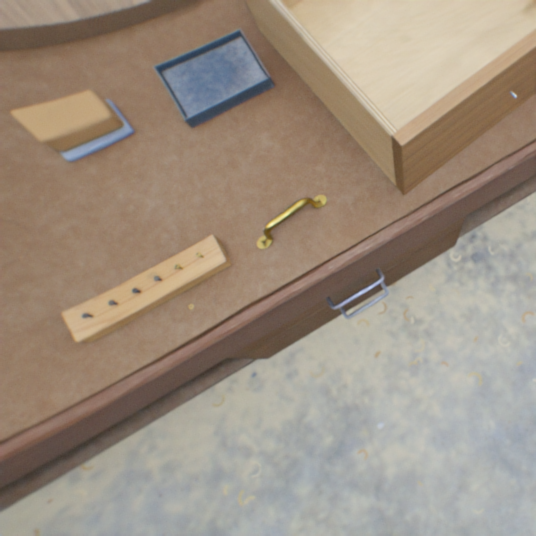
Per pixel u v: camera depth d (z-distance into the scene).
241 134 0.600
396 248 0.622
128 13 0.624
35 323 0.535
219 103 0.588
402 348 1.239
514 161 0.594
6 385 0.519
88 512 1.140
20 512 1.147
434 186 0.583
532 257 1.309
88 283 0.547
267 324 0.594
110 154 0.590
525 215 1.342
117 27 0.631
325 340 1.243
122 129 0.590
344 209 0.574
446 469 1.162
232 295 0.544
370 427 1.186
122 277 0.549
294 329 0.994
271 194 0.578
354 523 1.128
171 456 1.165
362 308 1.059
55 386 0.517
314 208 0.574
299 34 0.488
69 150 0.581
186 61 0.611
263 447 1.172
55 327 0.534
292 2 0.630
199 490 1.145
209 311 0.539
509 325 1.258
